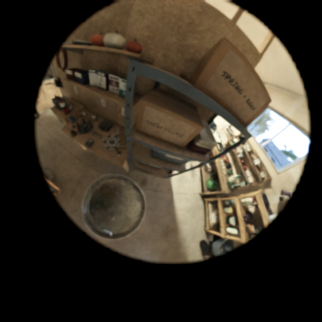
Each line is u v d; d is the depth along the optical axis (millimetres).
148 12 188
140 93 673
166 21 245
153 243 399
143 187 1102
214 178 1528
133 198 430
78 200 378
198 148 541
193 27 263
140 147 815
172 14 205
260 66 740
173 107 403
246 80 194
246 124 327
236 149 1383
